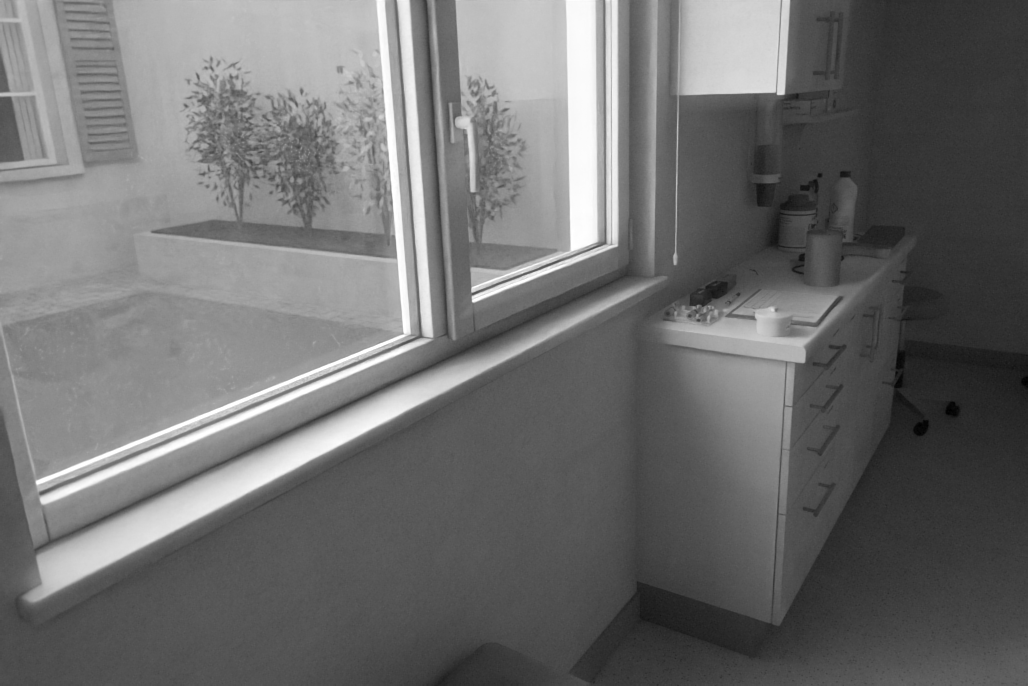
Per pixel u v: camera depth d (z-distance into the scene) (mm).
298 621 1241
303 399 1293
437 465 1483
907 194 4265
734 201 2629
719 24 1998
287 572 1209
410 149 1460
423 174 1463
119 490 1051
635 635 2311
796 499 2124
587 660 2107
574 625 2045
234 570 1126
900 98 4168
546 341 1692
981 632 2276
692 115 2253
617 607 2257
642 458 2229
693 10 2023
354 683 1369
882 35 4139
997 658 2175
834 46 2279
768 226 2967
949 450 3352
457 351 1616
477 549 1630
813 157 3355
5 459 857
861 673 2137
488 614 1696
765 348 1949
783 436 1994
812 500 2283
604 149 2045
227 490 1100
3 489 859
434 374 1510
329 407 1342
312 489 1230
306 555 1237
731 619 2211
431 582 1514
